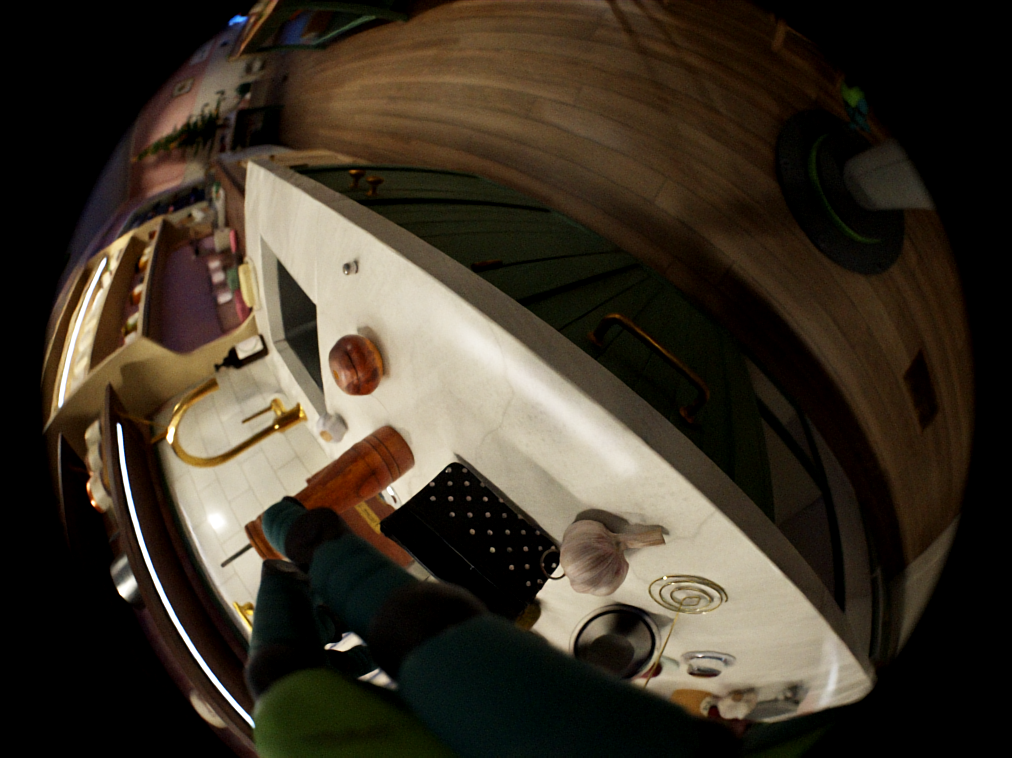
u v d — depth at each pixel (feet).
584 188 2.749
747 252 2.100
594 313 1.168
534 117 2.528
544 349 0.568
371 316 0.811
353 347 0.772
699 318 2.077
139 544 0.542
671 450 0.512
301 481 1.893
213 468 1.556
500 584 0.645
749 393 1.365
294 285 1.762
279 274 1.595
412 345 0.752
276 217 0.998
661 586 0.629
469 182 2.464
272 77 4.350
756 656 0.512
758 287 2.183
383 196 1.284
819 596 0.370
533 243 1.454
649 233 2.624
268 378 2.294
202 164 6.583
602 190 2.656
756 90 0.995
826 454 1.776
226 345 2.038
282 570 0.184
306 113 4.416
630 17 1.059
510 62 2.148
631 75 1.678
